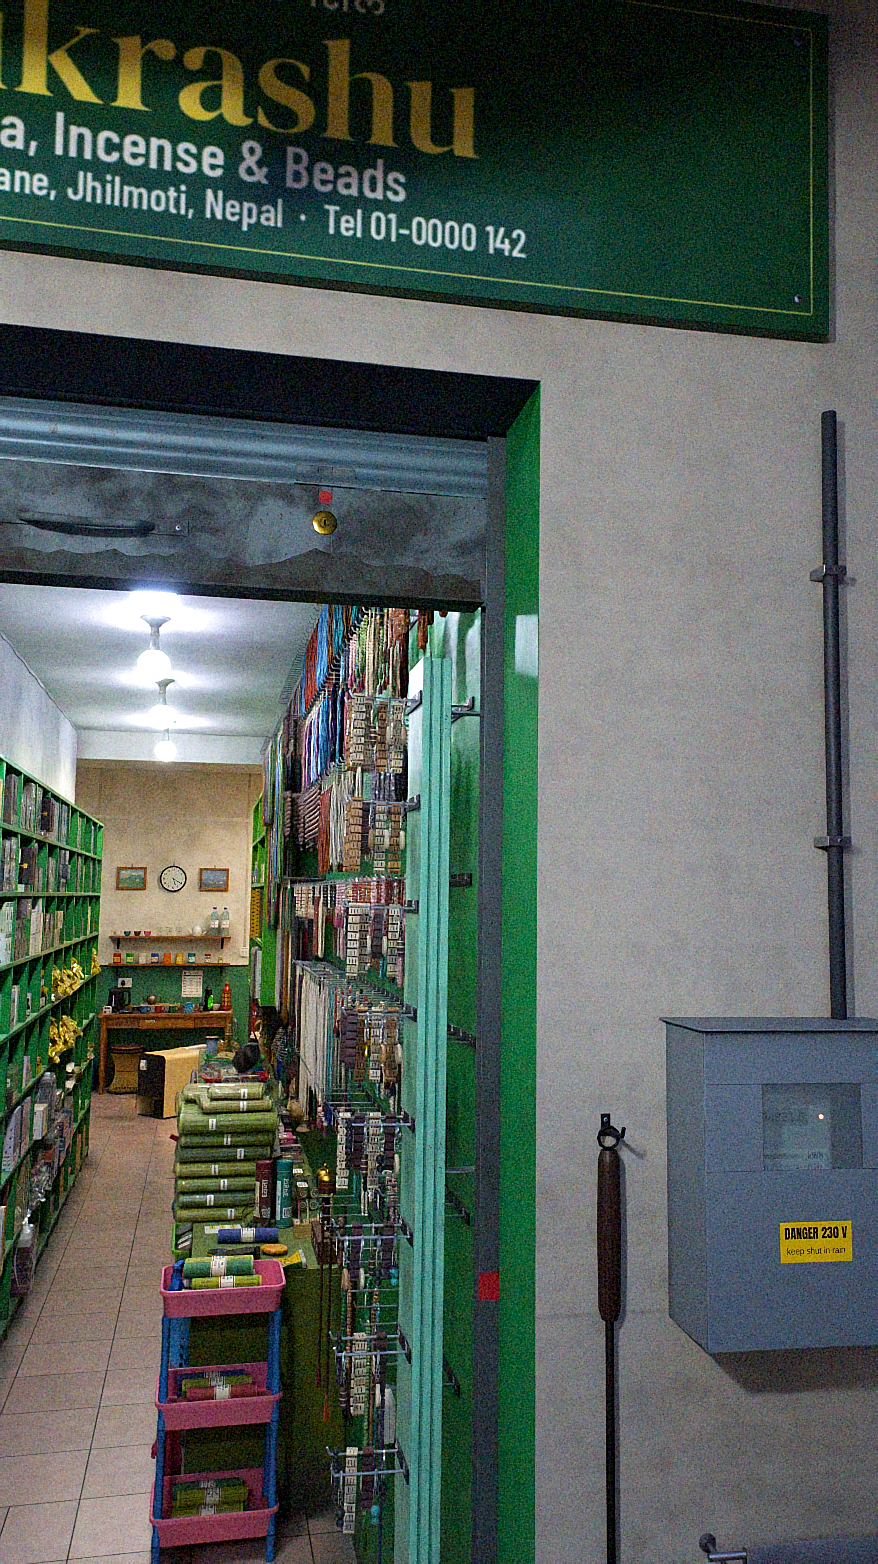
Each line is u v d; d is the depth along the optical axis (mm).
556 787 1704
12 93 1613
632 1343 1651
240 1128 4342
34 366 1739
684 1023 1621
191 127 1657
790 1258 1566
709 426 1803
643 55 1803
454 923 2423
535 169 1752
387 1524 2972
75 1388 4623
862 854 1787
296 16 1701
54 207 1610
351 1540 3567
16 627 5637
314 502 1919
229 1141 4355
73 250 1616
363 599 1917
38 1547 3528
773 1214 1567
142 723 8742
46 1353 4967
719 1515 1652
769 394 1827
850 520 1835
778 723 1780
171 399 1842
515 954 1787
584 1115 1667
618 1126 1675
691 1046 1612
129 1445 4156
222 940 11995
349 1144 1931
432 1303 1921
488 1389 1826
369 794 2809
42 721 7171
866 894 1782
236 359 1702
